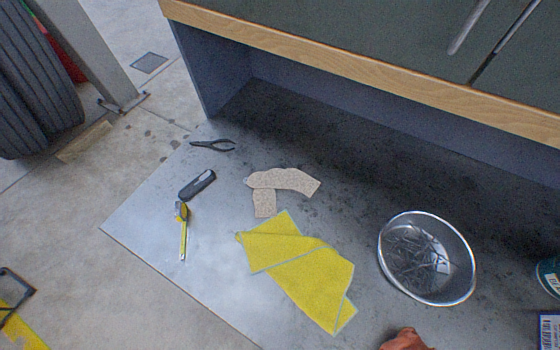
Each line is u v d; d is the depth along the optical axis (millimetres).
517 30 267
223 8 445
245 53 869
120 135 1958
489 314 533
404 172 727
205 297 559
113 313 1298
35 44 1349
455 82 340
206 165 752
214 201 687
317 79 823
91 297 1341
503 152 684
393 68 367
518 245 610
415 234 624
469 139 707
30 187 1716
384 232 622
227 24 466
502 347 502
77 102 1629
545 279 550
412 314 535
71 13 1525
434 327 522
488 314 533
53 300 1336
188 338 1235
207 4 457
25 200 1663
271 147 785
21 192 1696
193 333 1245
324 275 575
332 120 843
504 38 279
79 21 1577
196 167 749
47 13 1431
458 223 642
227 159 763
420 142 786
